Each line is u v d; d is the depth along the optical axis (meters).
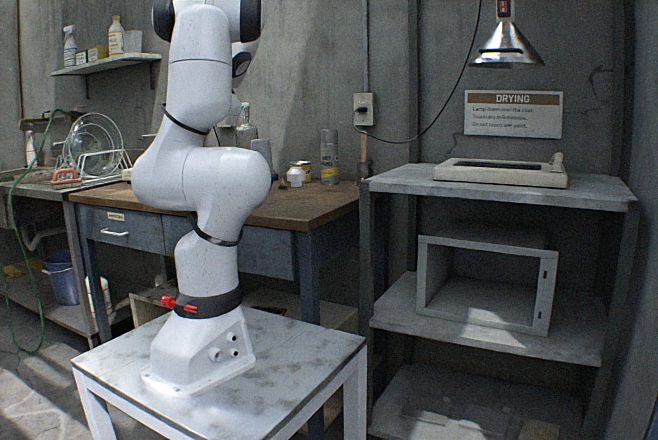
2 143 2.741
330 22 1.624
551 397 1.467
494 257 1.461
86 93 2.401
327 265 1.872
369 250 1.242
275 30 1.740
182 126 0.703
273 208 1.278
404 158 1.613
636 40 1.134
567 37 1.261
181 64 0.687
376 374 1.808
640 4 1.036
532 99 1.349
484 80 1.418
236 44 1.168
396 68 1.549
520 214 1.461
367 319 1.295
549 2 1.260
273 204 1.331
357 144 1.687
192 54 0.683
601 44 1.217
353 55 1.613
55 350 2.121
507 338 1.141
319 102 1.722
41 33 2.548
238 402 0.683
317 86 1.710
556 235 1.417
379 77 1.587
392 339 1.804
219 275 0.752
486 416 1.388
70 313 2.087
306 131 1.777
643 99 1.056
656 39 0.876
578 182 1.153
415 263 1.653
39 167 2.762
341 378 0.808
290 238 1.179
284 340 0.881
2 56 2.635
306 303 1.222
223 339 0.759
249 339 0.802
